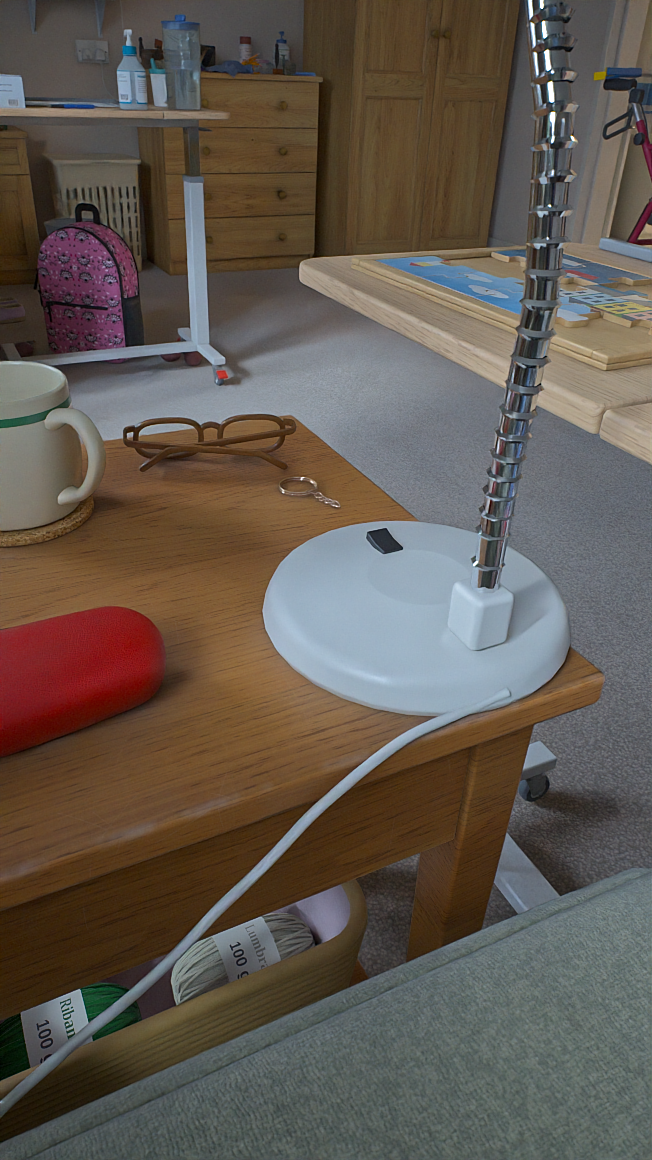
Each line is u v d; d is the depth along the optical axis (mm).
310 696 413
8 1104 357
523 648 419
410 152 4057
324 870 458
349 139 3898
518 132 4210
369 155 3972
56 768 365
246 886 367
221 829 359
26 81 3688
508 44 3995
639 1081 239
